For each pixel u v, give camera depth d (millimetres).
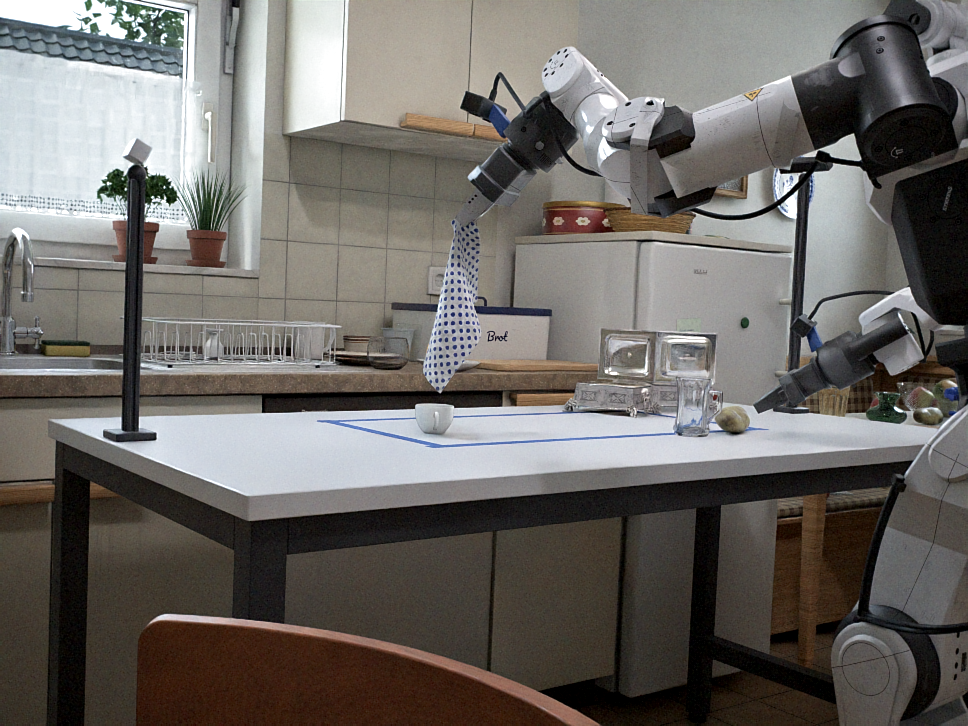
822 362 1934
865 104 1163
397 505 1307
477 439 1773
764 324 2995
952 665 1354
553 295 3040
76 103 2638
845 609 3608
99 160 2673
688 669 2781
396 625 2405
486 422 2040
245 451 1522
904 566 1371
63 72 2620
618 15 3444
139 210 1581
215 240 2729
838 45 1222
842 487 1867
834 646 1400
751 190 3865
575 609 2708
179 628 811
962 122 1226
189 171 2810
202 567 2126
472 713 716
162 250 2839
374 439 1717
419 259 3067
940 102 1136
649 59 3534
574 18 2916
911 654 1333
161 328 2646
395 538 1320
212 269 2704
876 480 1927
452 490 1355
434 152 3002
